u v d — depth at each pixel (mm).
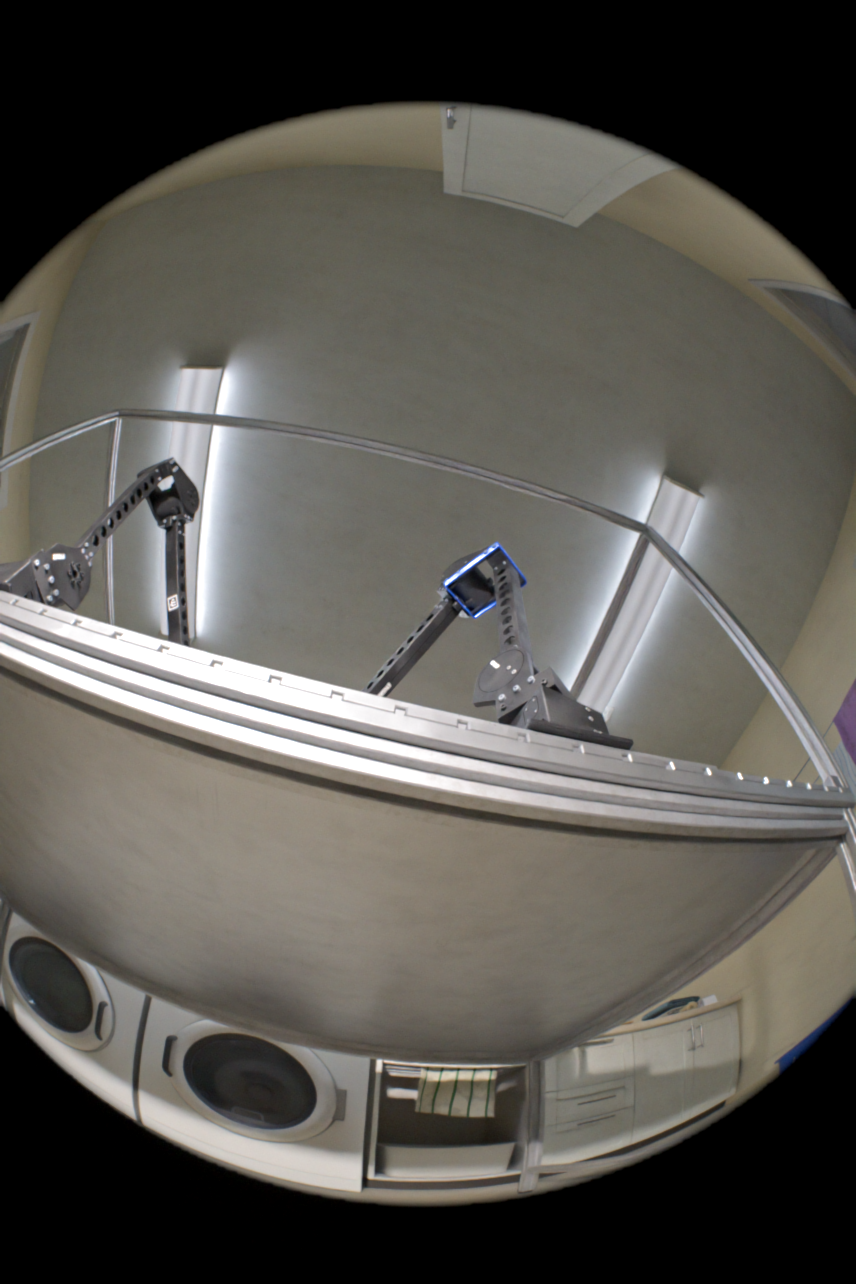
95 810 490
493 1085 1270
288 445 1756
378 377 1616
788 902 520
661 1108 994
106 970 882
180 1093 717
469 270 1370
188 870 532
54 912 785
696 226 807
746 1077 935
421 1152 922
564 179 631
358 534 1942
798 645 2054
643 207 880
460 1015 784
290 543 1967
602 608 2063
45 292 972
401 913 543
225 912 584
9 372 1161
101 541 647
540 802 379
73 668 358
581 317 1439
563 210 881
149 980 917
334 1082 993
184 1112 656
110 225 965
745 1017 1382
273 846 483
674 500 1731
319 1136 768
